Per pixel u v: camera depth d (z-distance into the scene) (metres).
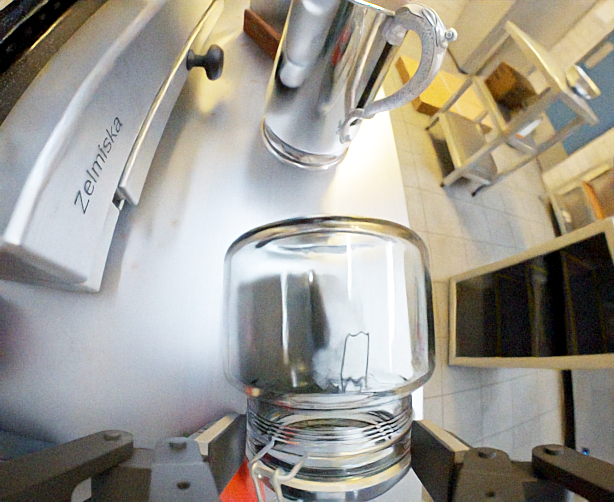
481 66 1.195
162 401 0.139
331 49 0.122
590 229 0.641
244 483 0.094
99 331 0.141
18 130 0.070
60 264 0.086
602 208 1.555
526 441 1.147
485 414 1.140
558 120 1.947
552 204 2.033
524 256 0.899
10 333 0.120
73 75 0.084
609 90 1.409
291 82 0.151
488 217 1.635
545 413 1.248
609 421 0.929
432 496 0.063
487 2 1.858
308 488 0.075
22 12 0.058
